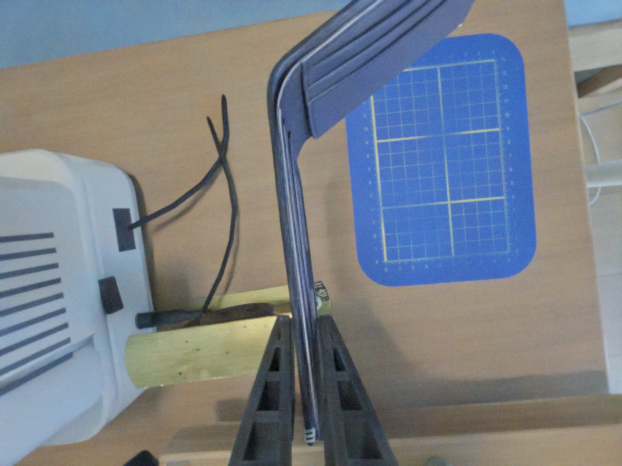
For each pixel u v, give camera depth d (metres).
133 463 0.344
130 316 0.299
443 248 0.329
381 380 0.339
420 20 0.174
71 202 0.251
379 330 0.338
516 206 0.324
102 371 0.258
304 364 0.122
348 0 0.527
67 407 0.224
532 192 0.323
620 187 1.027
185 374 0.241
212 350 0.239
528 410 0.250
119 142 0.345
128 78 0.343
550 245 0.326
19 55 0.558
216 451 0.241
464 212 0.327
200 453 0.242
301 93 0.159
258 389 0.108
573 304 0.327
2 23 0.560
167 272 0.347
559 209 0.325
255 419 0.100
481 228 0.327
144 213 0.346
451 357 0.335
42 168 0.255
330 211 0.336
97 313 0.261
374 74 0.189
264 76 0.335
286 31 0.333
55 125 0.348
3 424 0.184
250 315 0.260
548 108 0.322
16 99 0.350
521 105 0.321
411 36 0.181
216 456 0.241
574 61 0.730
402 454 0.266
